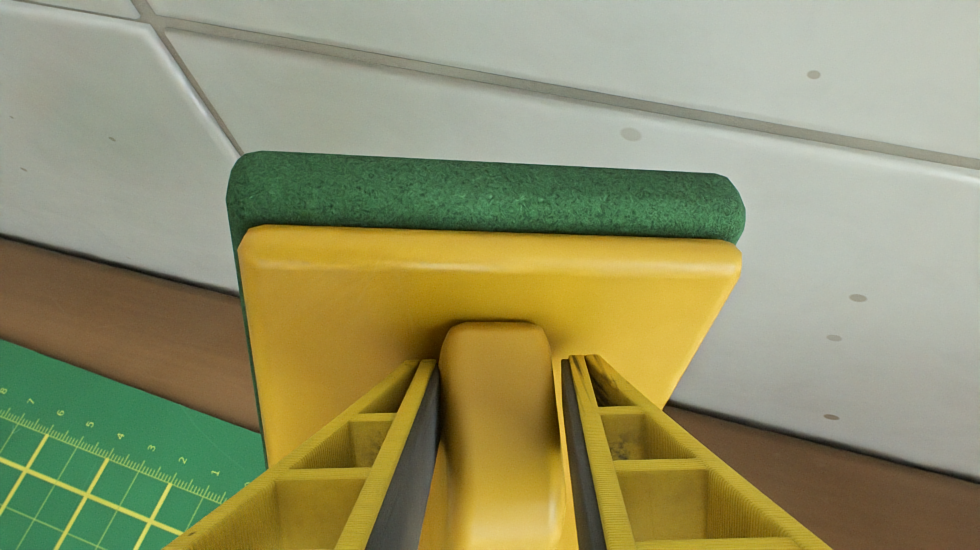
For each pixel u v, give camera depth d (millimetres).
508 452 93
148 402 281
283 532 71
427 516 115
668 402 273
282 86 169
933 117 124
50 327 301
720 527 68
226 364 288
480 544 91
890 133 129
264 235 91
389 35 145
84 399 284
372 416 85
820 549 55
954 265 156
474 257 95
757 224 163
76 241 309
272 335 101
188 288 304
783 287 182
